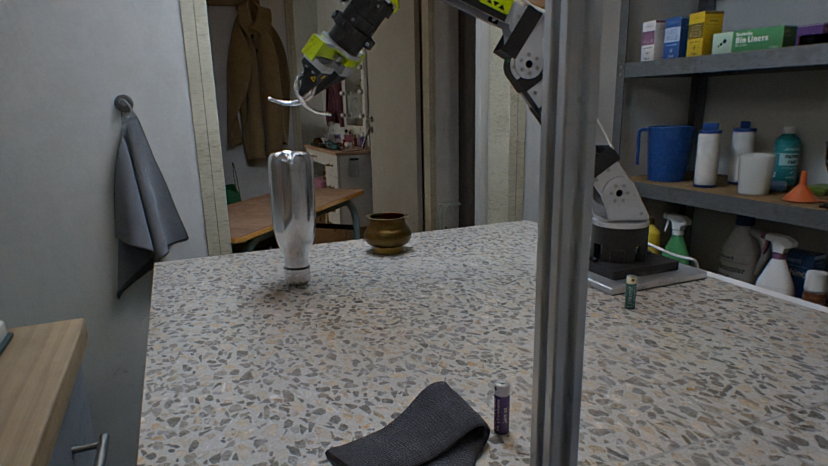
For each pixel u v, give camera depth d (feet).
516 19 2.859
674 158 5.825
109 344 4.783
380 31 13.922
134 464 5.087
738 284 3.074
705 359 2.191
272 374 2.160
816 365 2.120
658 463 1.578
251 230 5.983
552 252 0.952
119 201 4.467
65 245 4.495
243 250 5.971
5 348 2.078
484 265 3.517
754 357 2.197
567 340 1.004
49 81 4.217
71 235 4.495
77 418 2.190
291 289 3.153
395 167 14.132
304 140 21.948
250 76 10.520
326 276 3.375
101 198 4.519
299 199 3.022
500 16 2.853
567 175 0.908
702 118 6.534
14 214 4.317
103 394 4.853
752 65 4.679
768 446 1.641
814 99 5.434
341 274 3.407
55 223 4.435
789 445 1.643
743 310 2.677
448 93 12.431
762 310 2.671
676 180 5.895
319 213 7.439
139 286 4.773
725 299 2.826
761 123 5.944
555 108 0.919
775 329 2.452
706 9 6.324
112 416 4.922
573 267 0.970
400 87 13.279
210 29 10.359
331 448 1.640
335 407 1.913
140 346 4.883
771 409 1.833
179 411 1.913
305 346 2.403
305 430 1.782
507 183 5.942
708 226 6.683
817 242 5.564
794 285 5.401
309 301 2.953
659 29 5.676
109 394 4.872
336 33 2.904
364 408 1.902
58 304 4.568
